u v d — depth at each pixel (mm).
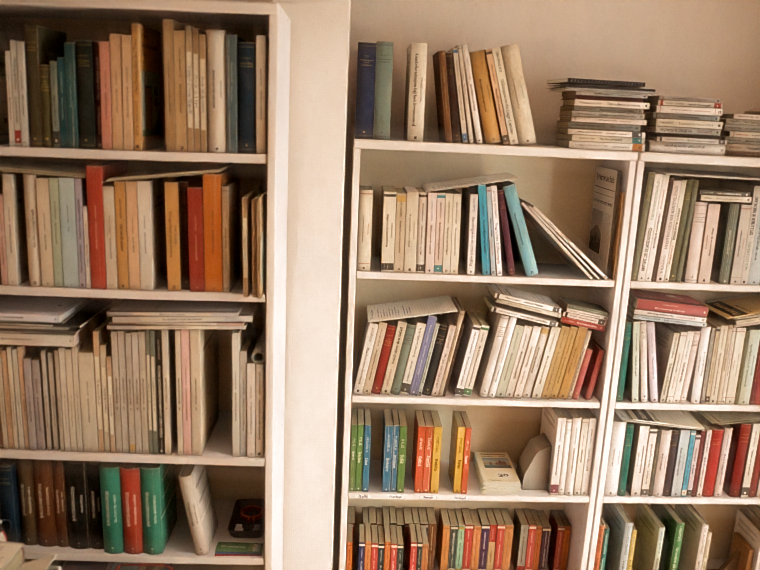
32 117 1481
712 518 2385
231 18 1569
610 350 2014
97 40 1698
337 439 2305
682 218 1946
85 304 1708
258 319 1863
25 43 1450
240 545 1756
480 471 2162
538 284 1971
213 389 1783
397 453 2073
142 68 1488
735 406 2070
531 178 2112
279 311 1701
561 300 2067
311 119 1789
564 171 2111
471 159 2094
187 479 1671
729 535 2402
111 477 1664
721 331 2023
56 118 1482
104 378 1612
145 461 1649
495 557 2271
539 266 2119
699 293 2208
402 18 2027
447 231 1933
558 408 2133
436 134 2102
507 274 1992
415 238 1935
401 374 2027
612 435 2086
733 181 2043
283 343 1836
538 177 2112
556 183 2118
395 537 2164
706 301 2191
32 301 1667
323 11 1733
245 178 1782
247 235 1514
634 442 2118
